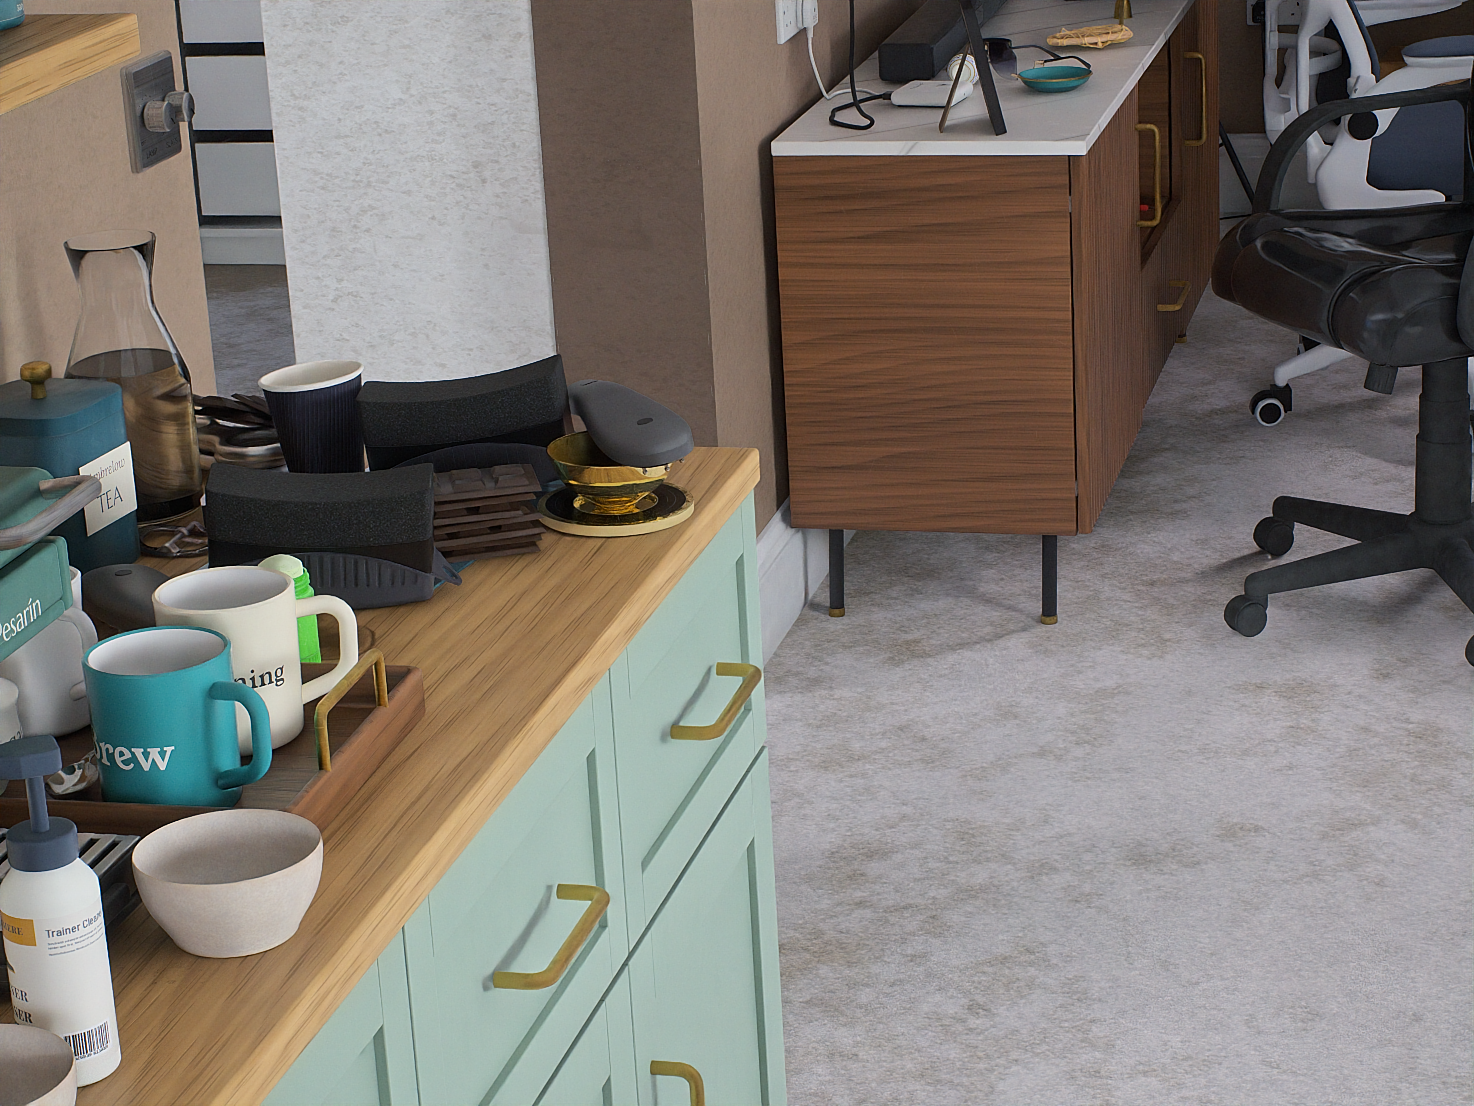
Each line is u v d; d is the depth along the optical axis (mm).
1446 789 4104
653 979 2310
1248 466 5424
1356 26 5301
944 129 4589
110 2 2591
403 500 2197
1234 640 4649
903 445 4677
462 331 4564
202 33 7067
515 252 4506
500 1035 2006
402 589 2218
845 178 4571
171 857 1759
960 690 4521
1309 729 4317
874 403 4668
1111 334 4794
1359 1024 3515
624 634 2198
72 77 2086
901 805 4150
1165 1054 3475
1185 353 6109
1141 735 4329
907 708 4468
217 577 2003
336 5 4455
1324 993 3589
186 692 1836
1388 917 3763
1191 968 3665
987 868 3952
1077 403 4596
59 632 1991
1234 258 4667
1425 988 3587
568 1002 2116
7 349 2439
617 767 2209
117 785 1858
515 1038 2034
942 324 4605
